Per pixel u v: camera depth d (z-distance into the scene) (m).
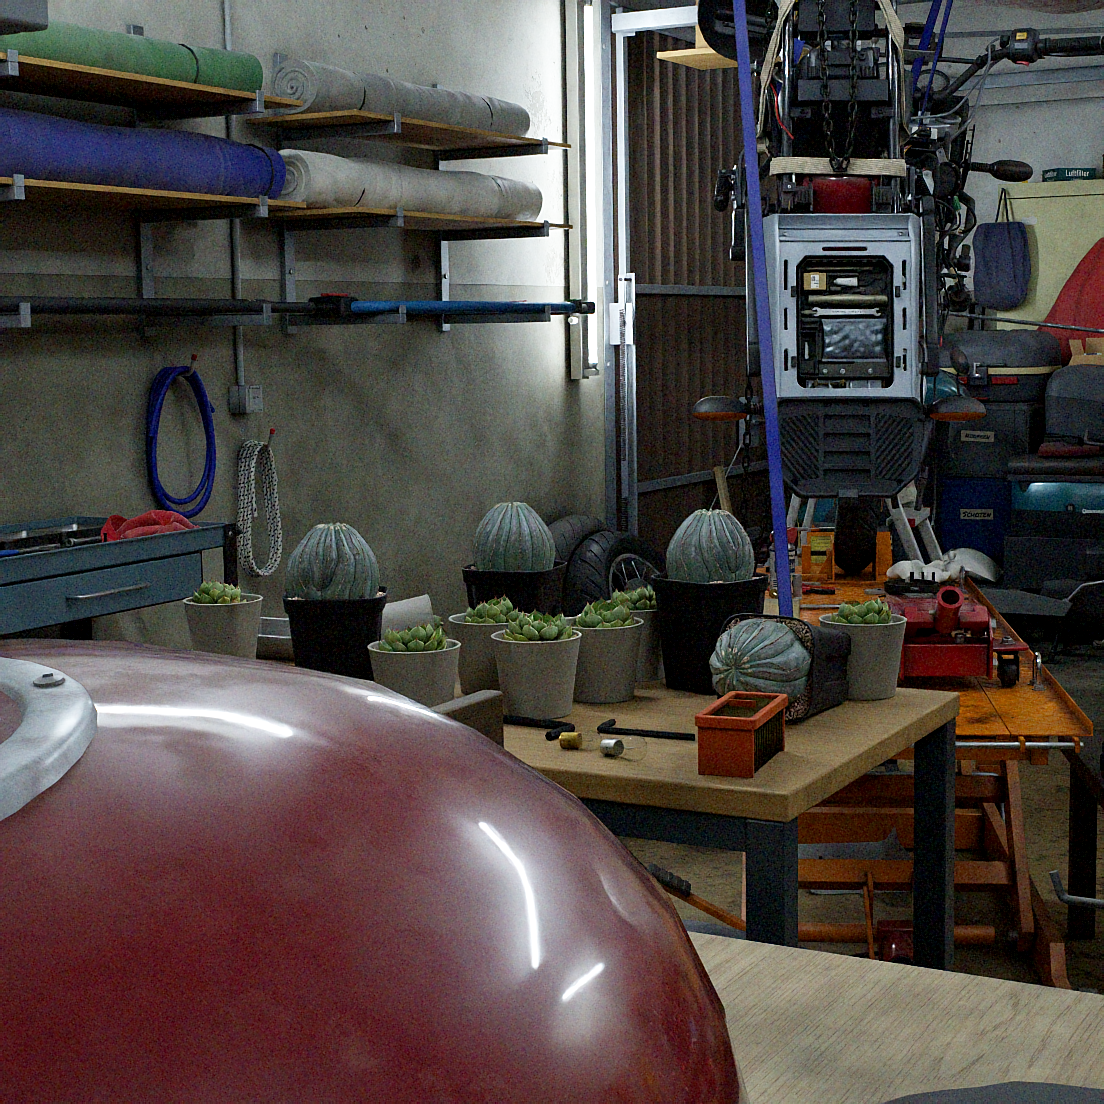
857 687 1.927
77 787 0.478
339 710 0.553
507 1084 0.449
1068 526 6.756
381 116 4.615
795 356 3.734
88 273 4.245
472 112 5.228
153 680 0.557
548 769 1.659
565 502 6.264
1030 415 7.280
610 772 1.636
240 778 0.498
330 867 0.475
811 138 3.880
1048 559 6.818
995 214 8.192
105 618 4.344
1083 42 4.448
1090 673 6.669
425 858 0.494
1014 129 8.112
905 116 3.941
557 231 6.135
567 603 6.307
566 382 6.235
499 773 0.559
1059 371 6.719
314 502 5.034
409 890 0.480
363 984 0.445
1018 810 3.745
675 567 1.975
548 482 6.156
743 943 1.451
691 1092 0.511
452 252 5.581
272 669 0.587
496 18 5.743
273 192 4.463
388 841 0.493
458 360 5.639
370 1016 0.439
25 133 3.724
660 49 6.755
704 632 1.959
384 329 5.289
